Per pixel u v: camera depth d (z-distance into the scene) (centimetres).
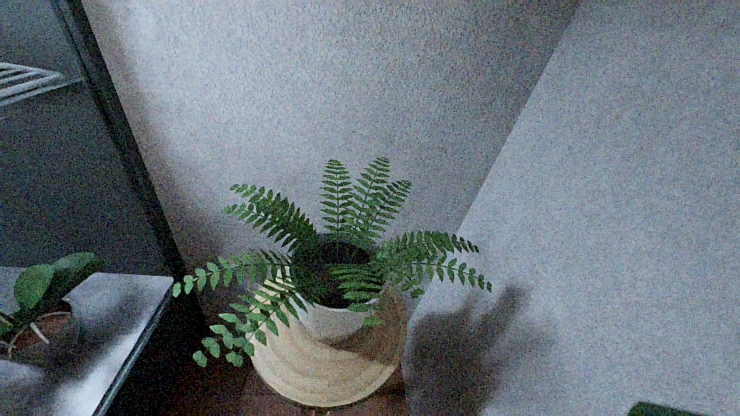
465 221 66.6
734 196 22.9
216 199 59.1
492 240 55.1
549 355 39.0
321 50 42.2
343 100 47.2
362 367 41.1
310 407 36.8
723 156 23.8
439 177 58.8
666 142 27.9
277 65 43.2
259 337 22.3
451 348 66.8
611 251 32.1
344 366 40.7
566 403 35.7
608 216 32.9
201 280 26.3
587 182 36.1
